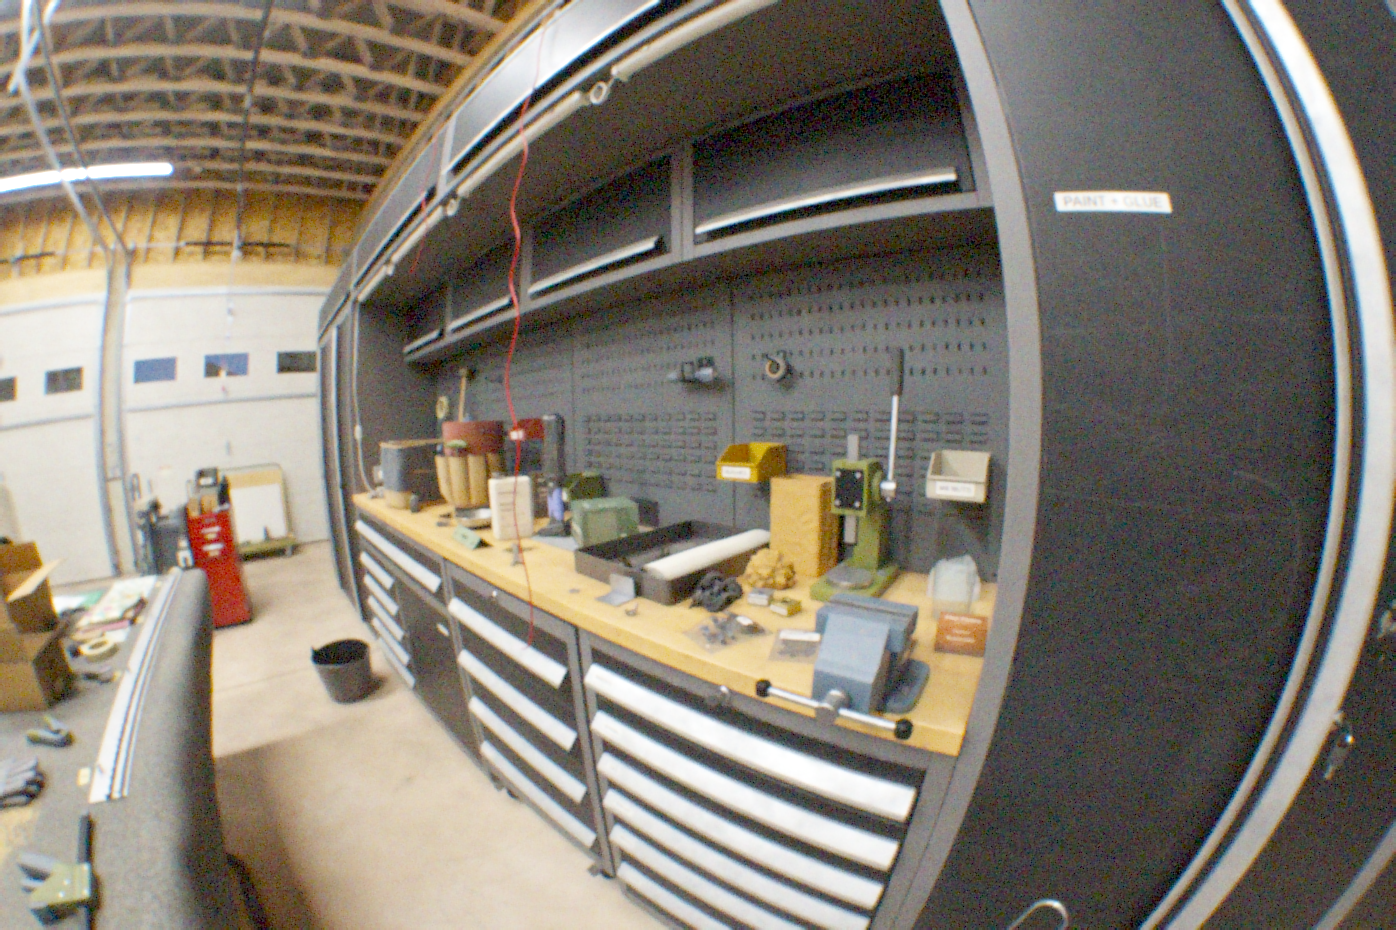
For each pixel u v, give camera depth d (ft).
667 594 2.710
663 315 4.303
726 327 3.889
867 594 2.573
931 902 1.452
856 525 2.716
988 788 1.334
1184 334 0.862
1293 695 0.554
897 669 1.637
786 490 3.254
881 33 1.794
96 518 7.018
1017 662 1.286
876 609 1.603
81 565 6.327
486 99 3.115
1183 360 0.878
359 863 2.876
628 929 2.799
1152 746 0.940
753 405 3.814
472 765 4.845
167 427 9.457
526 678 3.351
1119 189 0.901
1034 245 1.131
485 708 4.010
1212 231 0.723
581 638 2.759
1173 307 0.872
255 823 2.760
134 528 8.383
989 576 2.776
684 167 3.185
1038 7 0.842
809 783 1.740
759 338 3.706
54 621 1.449
